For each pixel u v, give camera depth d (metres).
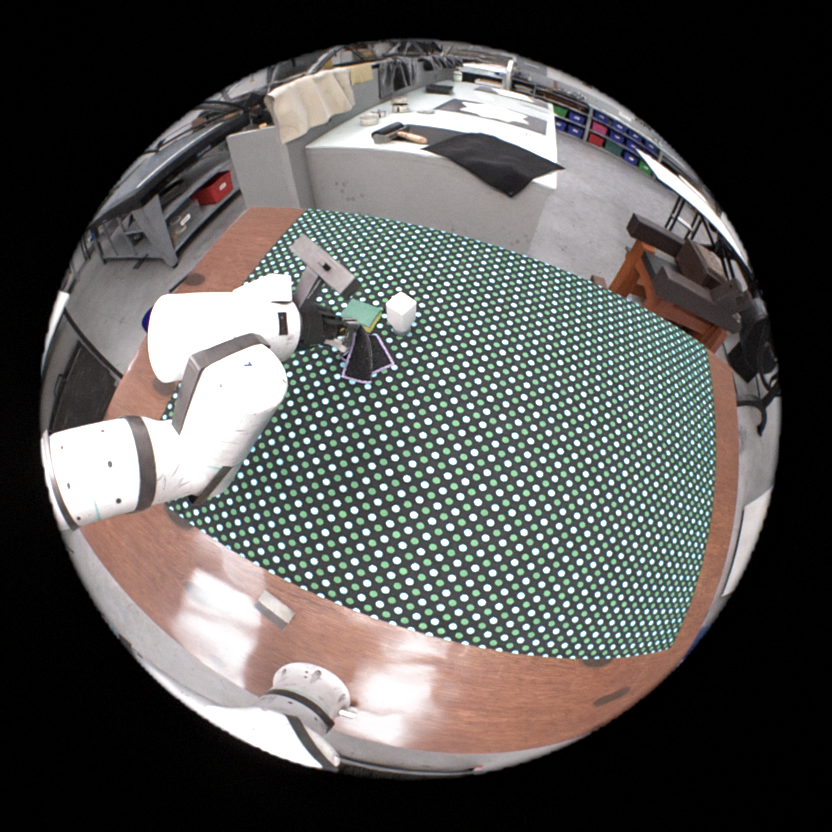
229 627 0.518
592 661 0.489
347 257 0.882
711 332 1.134
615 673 0.462
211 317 0.314
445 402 0.717
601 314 0.829
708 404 0.731
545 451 0.678
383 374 0.740
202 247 2.002
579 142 3.157
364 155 0.958
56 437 0.172
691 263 1.030
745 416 1.540
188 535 0.589
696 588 0.522
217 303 0.326
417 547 0.604
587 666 0.485
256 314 0.370
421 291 0.833
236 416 0.294
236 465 0.368
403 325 0.724
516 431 0.695
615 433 0.694
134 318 1.761
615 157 3.085
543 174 0.880
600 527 0.613
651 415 0.713
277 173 1.100
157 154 1.618
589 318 0.820
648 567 0.568
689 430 0.698
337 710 0.418
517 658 0.511
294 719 0.220
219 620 0.521
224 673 0.464
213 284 0.857
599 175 2.655
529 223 1.021
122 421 0.267
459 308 0.814
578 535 0.609
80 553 1.071
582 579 0.571
